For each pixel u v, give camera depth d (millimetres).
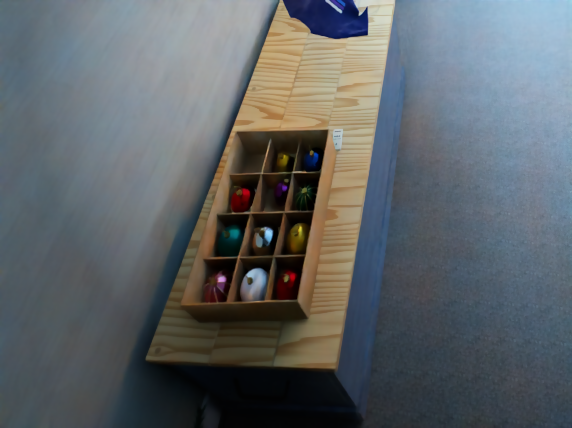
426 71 1792
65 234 712
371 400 1178
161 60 918
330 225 973
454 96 1721
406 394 1184
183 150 995
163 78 925
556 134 1623
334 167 1051
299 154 1017
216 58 1113
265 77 1205
